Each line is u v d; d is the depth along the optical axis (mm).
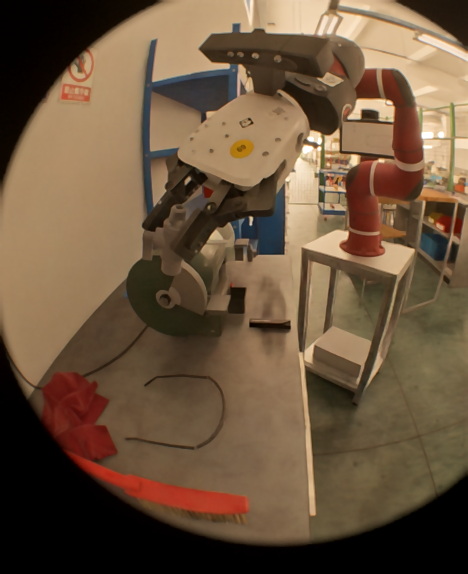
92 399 349
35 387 301
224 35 161
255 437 341
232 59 178
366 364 1079
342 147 983
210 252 560
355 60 232
